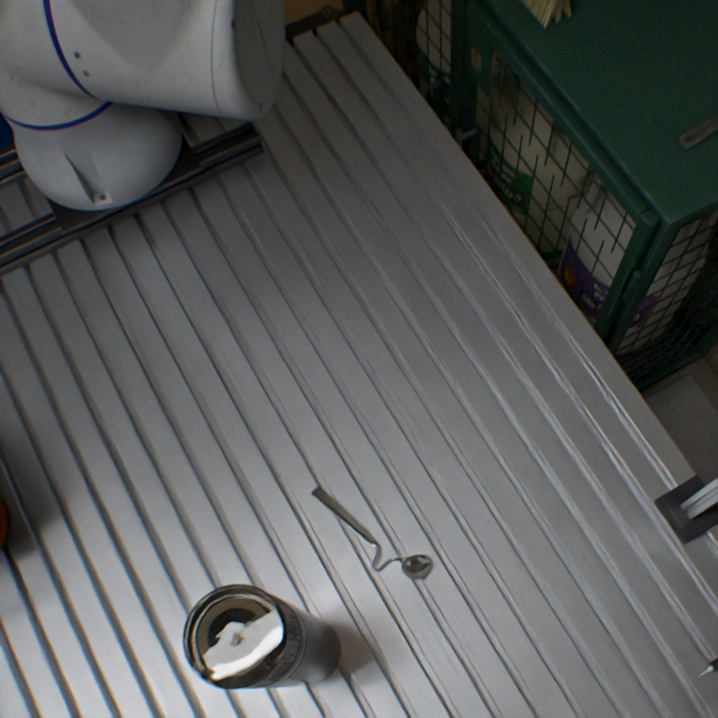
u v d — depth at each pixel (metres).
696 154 0.925
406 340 0.797
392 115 0.884
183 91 0.610
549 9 0.964
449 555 0.732
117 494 0.740
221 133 0.885
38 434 0.756
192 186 0.849
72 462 0.748
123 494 0.740
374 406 0.774
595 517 0.747
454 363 0.791
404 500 0.746
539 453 0.767
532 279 0.823
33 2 0.561
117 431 0.759
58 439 0.755
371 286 0.815
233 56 0.579
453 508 0.758
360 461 0.757
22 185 0.857
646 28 0.985
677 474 0.763
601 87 0.952
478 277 0.822
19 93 0.645
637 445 0.770
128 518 0.733
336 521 0.738
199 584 0.717
